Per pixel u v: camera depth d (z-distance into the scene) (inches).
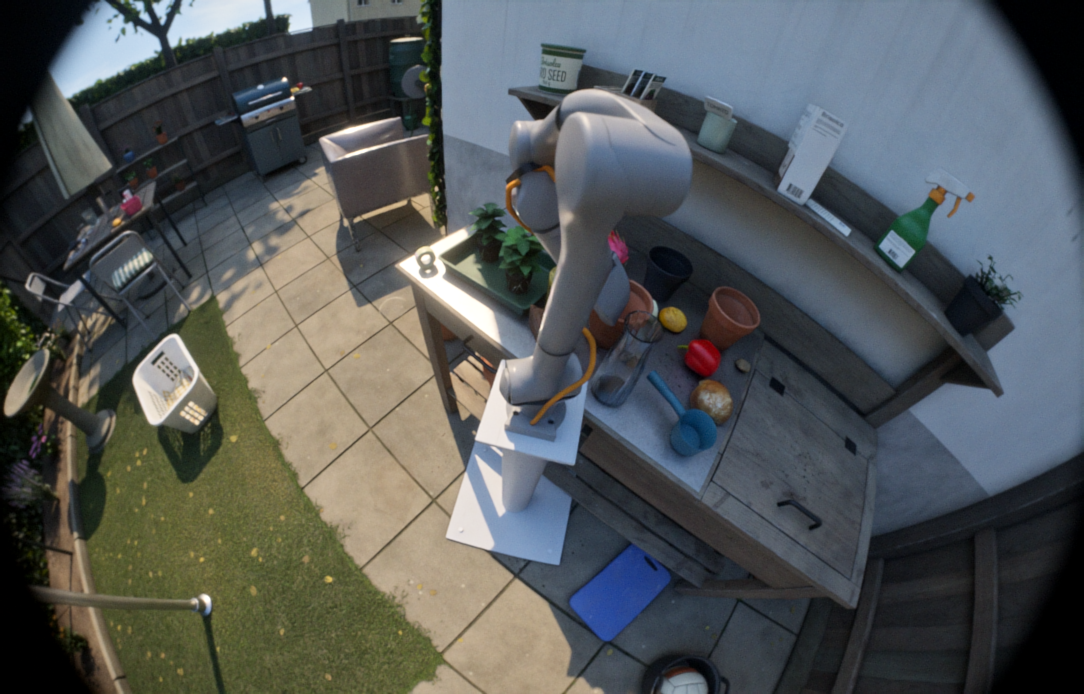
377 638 33.65
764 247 28.95
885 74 11.92
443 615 37.98
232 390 52.83
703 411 24.31
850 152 17.79
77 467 29.07
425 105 157.38
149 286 62.92
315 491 45.61
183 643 22.11
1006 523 13.42
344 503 45.61
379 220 93.24
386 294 74.43
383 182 73.09
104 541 24.68
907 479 26.88
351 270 78.29
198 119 80.55
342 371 60.50
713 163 21.03
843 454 24.26
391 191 76.61
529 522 48.46
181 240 76.56
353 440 52.56
